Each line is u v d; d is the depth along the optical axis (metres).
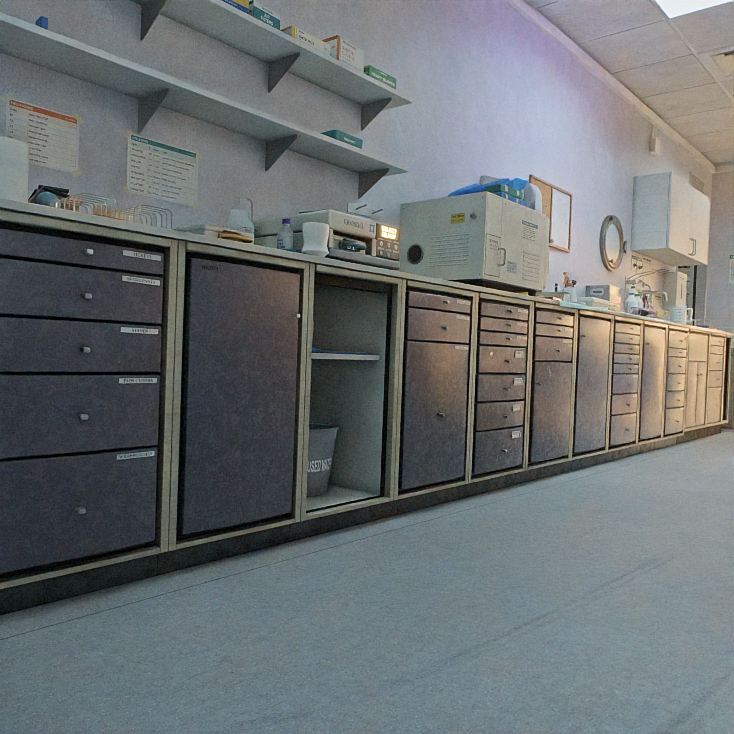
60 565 1.572
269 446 1.992
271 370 1.986
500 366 2.985
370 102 2.976
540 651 1.418
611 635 1.515
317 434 2.340
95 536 1.593
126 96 2.177
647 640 1.495
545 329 3.304
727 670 1.363
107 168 2.139
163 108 2.279
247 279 1.903
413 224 3.088
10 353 1.437
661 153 6.037
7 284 1.428
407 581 1.823
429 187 3.434
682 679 1.317
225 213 2.489
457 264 2.929
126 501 1.653
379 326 2.457
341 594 1.707
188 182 2.362
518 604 1.684
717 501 3.050
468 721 1.136
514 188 3.122
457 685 1.259
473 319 2.824
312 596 1.685
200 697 1.181
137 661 1.306
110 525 1.622
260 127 2.442
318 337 2.658
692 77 5.089
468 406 2.823
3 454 1.436
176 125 2.320
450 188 3.575
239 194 2.533
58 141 2.018
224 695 1.191
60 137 2.022
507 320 3.015
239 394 1.898
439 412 2.643
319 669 1.301
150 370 1.692
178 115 2.324
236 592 1.693
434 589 1.769
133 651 1.348
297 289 2.059
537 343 3.256
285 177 2.702
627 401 4.171
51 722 1.087
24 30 1.745
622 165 5.360
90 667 1.275
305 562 1.953
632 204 5.550
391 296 2.452
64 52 1.869
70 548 1.549
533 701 1.211
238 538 1.995
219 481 1.860
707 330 5.449
